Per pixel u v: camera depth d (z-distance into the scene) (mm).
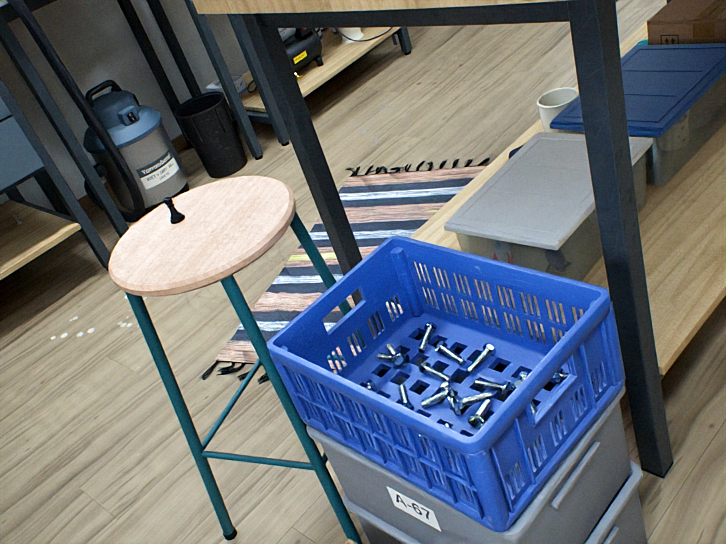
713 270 1456
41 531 1790
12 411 2204
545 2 995
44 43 2313
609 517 1166
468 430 1115
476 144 2621
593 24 957
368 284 1268
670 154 1800
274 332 2107
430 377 1225
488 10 1058
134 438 1943
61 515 1809
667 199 1669
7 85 2908
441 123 2834
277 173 2933
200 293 2403
